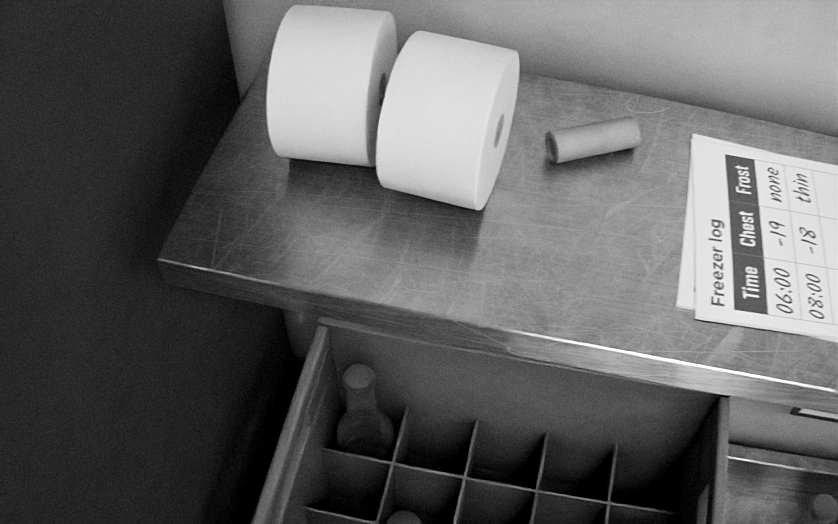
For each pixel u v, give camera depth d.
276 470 0.739
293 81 0.481
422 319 0.486
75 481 0.505
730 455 0.930
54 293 0.450
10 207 0.393
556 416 0.875
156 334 0.597
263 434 0.907
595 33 0.581
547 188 0.539
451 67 0.464
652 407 0.823
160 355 0.610
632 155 0.557
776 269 0.497
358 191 0.537
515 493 0.877
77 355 0.487
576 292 0.490
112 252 0.510
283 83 0.482
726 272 0.495
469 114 0.456
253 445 0.877
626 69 0.599
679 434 0.854
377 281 0.495
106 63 0.456
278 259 0.505
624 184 0.541
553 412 0.870
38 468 0.457
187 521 0.717
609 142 0.543
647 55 0.584
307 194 0.536
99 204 0.483
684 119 0.580
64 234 0.450
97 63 0.447
